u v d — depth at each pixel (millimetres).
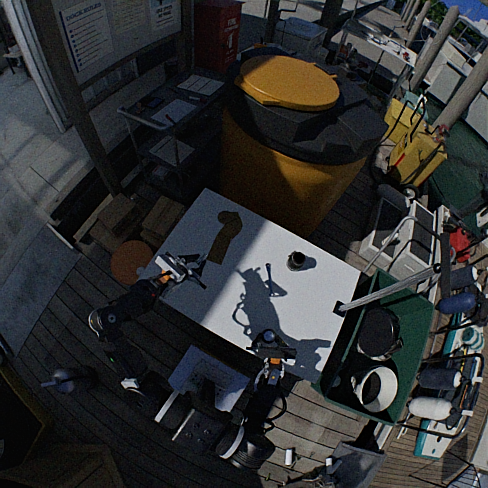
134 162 2550
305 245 1134
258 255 1096
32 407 1153
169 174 2018
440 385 1131
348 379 1317
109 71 1105
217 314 976
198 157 2125
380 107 1194
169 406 479
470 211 1691
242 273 1056
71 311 1640
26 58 1403
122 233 1687
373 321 1246
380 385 1210
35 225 1909
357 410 988
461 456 1102
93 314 513
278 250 1113
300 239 1145
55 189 2143
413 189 2174
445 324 1787
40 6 481
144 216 1770
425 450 1056
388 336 1209
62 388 1062
